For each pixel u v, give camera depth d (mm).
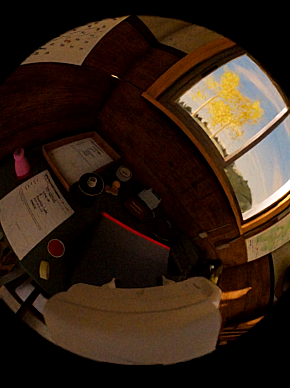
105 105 438
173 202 591
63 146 364
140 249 283
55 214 253
